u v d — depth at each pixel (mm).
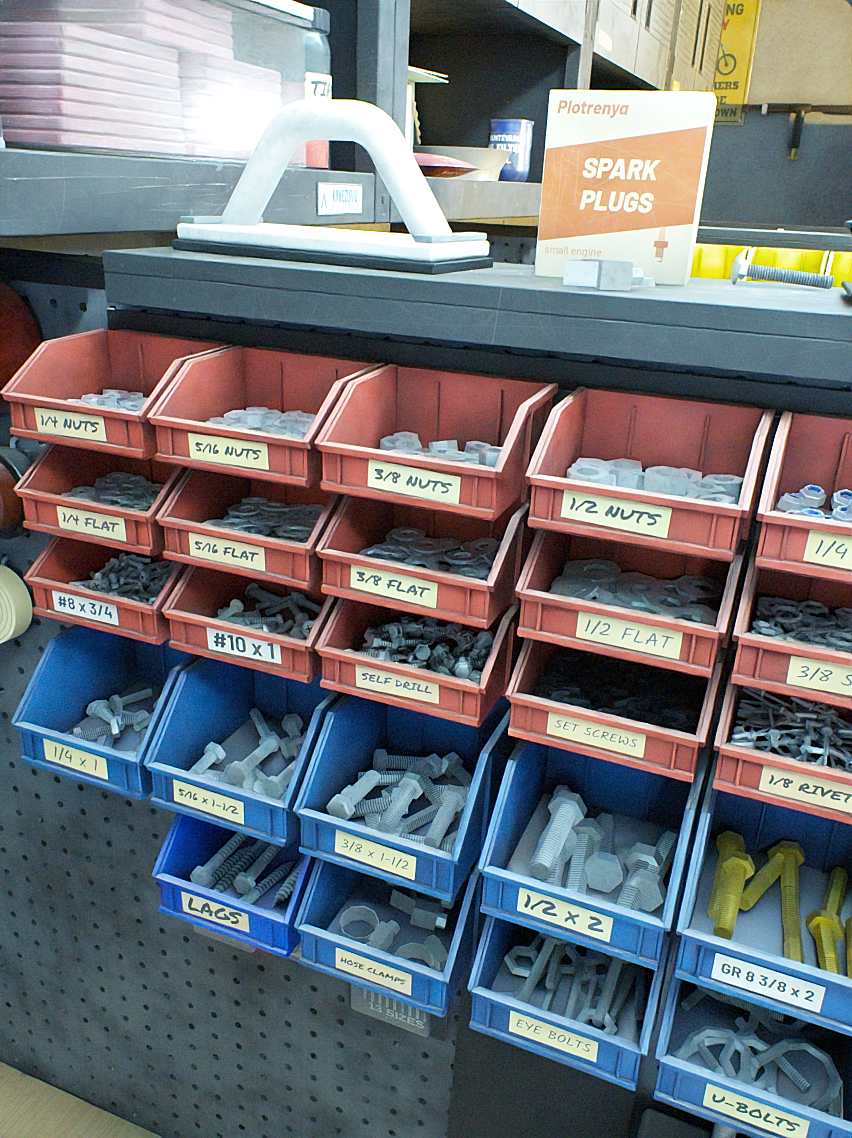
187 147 720
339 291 519
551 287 486
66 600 599
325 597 629
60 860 863
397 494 479
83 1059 958
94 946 887
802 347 438
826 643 459
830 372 437
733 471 498
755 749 495
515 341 490
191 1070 893
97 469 639
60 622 758
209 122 729
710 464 501
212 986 839
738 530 420
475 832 545
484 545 566
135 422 530
